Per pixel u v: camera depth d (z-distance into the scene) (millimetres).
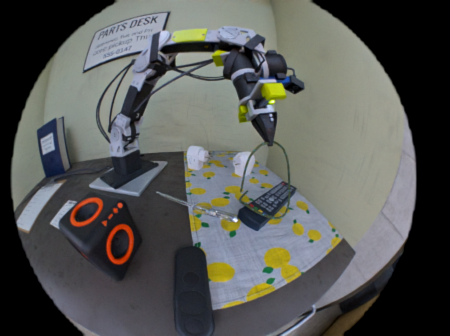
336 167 317
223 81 500
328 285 84
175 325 60
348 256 113
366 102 122
